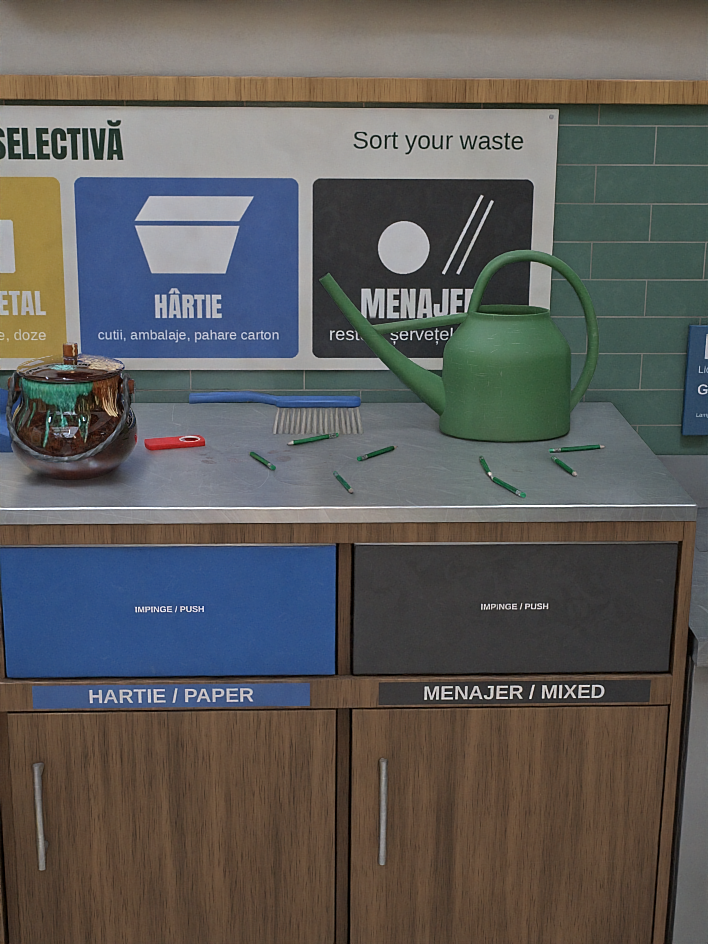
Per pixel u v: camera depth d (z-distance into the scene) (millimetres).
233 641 2223
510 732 2277
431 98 2587
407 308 2695
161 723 2248
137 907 2332
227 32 2561
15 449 2257
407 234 2658
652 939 2394
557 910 2367
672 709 2279
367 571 2200
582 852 2340
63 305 2666
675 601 2246
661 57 2605
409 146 2616
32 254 2639
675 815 2361
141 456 2396
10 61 2558
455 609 2224
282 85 2570
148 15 2548
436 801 2304
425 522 2179
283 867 2324
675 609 2246
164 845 2304
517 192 2646
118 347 2691
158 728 2250
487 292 2693
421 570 2204
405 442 2489
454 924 2365
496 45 2587
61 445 2213
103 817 2286
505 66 2597
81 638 2211
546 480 2294
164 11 2547
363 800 2298
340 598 2225
